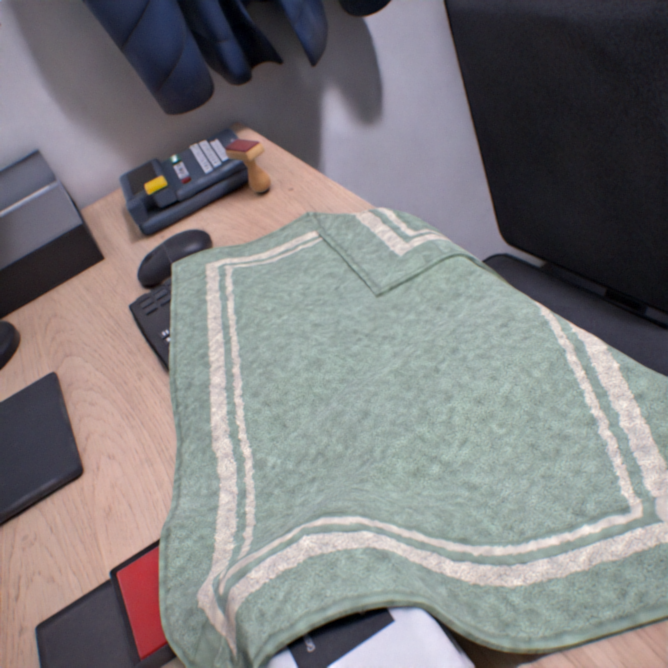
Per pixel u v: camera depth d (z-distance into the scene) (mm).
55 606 707
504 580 542
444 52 1635
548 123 1093
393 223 974
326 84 1569
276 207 1164
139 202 1228
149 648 611
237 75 1379
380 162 1677
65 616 688
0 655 687
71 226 1223
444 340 746
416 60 1619
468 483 627
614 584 518
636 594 507
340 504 558
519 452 632
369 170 1675
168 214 1246
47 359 1074
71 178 1459
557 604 522
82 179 1467
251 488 719
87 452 870
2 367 1105
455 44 1202
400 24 1578
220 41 1337
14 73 1359
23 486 839
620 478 578
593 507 568
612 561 531
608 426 618
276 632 488
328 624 488
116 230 1336
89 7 1239
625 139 978
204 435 780
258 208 1185
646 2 854
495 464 632
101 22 1256
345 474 668
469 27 1133
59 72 1384
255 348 855
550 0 971
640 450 590
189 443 791
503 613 520
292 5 1286
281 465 727
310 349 819
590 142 1038
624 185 1020
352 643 472
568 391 661
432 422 667
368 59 1581
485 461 638
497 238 1865
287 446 743
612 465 589
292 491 694
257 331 880
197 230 1128
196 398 827
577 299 1197
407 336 801
